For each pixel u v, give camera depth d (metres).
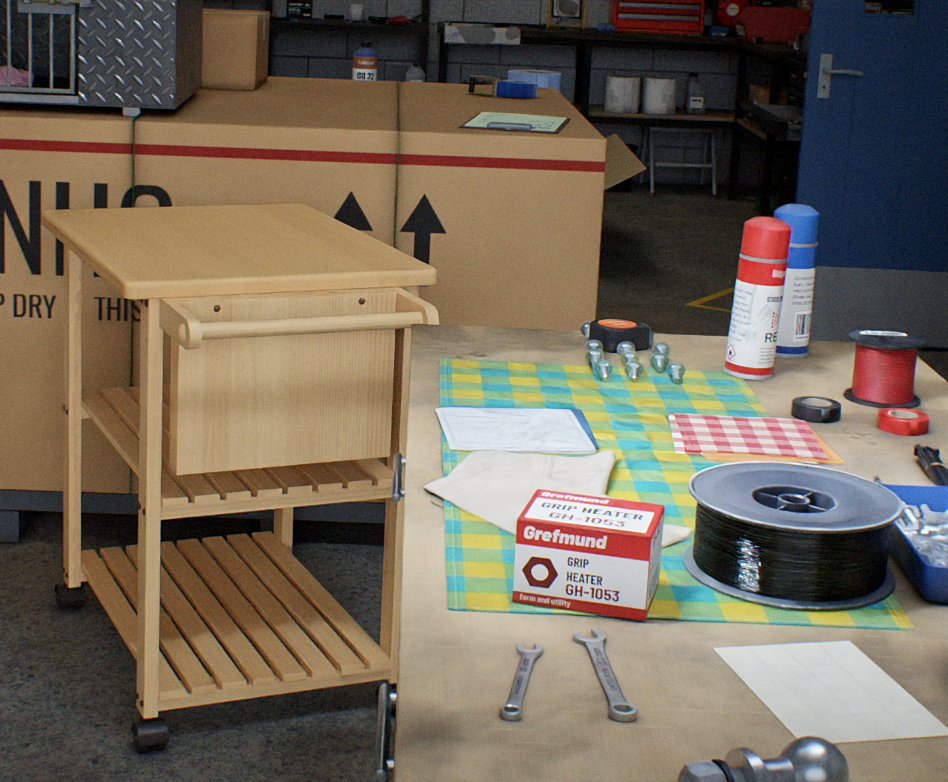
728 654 1.464
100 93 3.943
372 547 4.126
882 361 2.256
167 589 3.519
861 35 6.131
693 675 1.421
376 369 3.048
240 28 4.612
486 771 1.246
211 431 2.952
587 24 10.109
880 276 6.297
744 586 1.587
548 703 1.360
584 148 3.885
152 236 3.303
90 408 3.508
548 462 1.952
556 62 10.157
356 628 3.363
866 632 1.524
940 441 2.118
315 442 3.031
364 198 3.904
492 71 10.173
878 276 6.298
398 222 3.915
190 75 4.226
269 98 4.462
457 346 2.497
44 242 3.919
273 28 9.571
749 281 2.351
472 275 3.941
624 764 1.265
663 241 8.369
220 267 3.038
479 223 3.917
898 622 1.547
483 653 1.448
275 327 2.833
